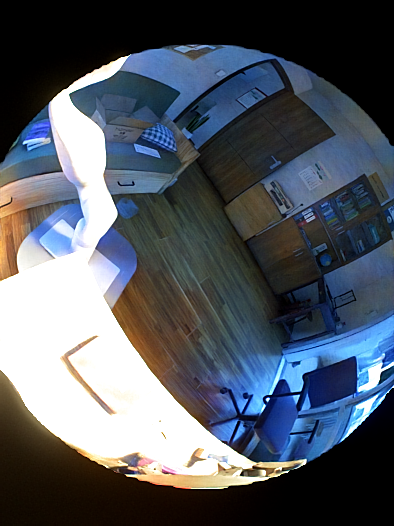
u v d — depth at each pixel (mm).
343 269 2142
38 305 148
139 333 968
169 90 972
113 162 868
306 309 1797
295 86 1277
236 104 2173
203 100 4821
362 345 2609
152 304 1118
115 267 710
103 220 416
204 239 1837
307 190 2123
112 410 151
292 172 2147
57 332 154
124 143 901
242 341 1588
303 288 2579
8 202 469
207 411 993
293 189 2229
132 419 160
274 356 1887
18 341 107
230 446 908
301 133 1699
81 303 192
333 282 2279
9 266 525
